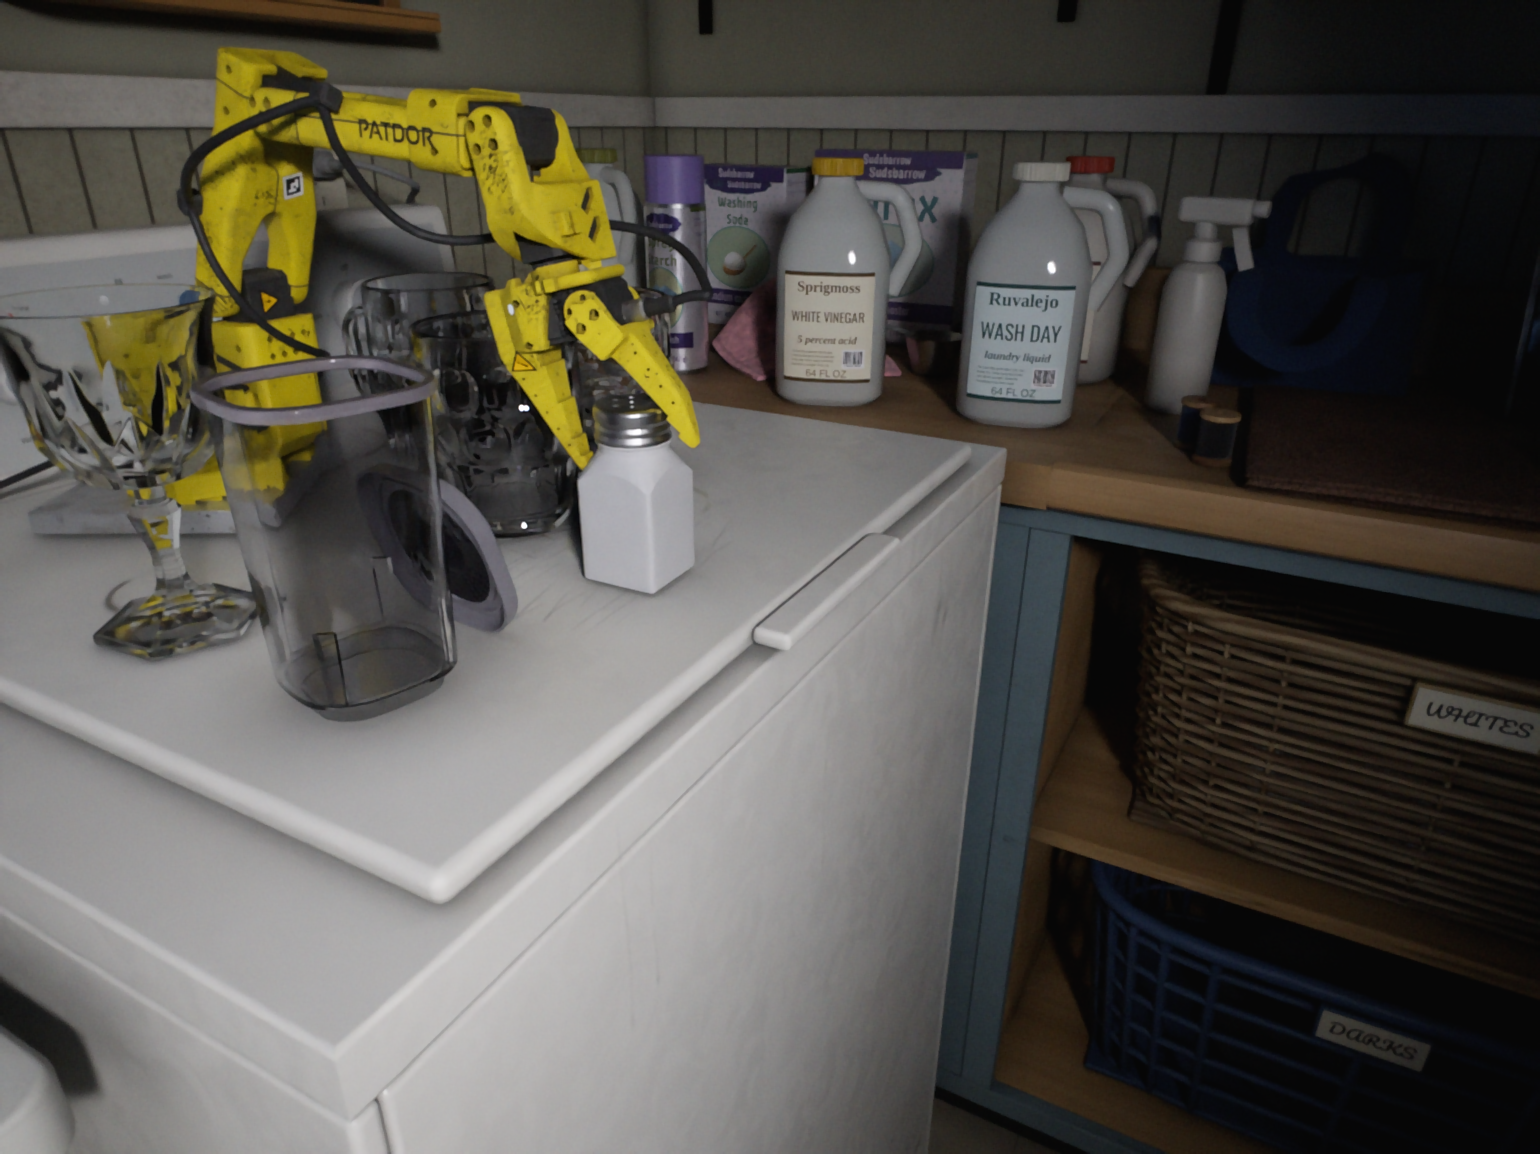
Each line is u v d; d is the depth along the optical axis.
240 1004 0.306
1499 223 1.061
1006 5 1.212
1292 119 1.107
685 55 1.429
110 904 0.341
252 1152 0.348
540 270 0.486
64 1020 0.394
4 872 0.363
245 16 0.888
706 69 1.421
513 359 0.504
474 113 0.452
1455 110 1.038
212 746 0.399
